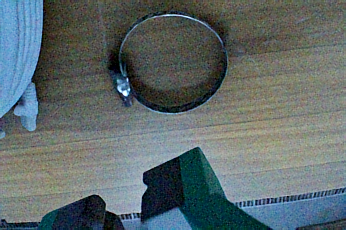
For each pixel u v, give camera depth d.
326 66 0.183
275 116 0.203
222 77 0.177
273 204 1.581
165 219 0.054
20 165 0.219
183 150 0.217
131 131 0.205
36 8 0.131
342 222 1.687
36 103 0.181
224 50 0.168
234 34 0.170
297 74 0.186
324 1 0.161
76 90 0.186
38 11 0.132
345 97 0.197
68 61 0.175
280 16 0.165
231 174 0.232
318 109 0.201
